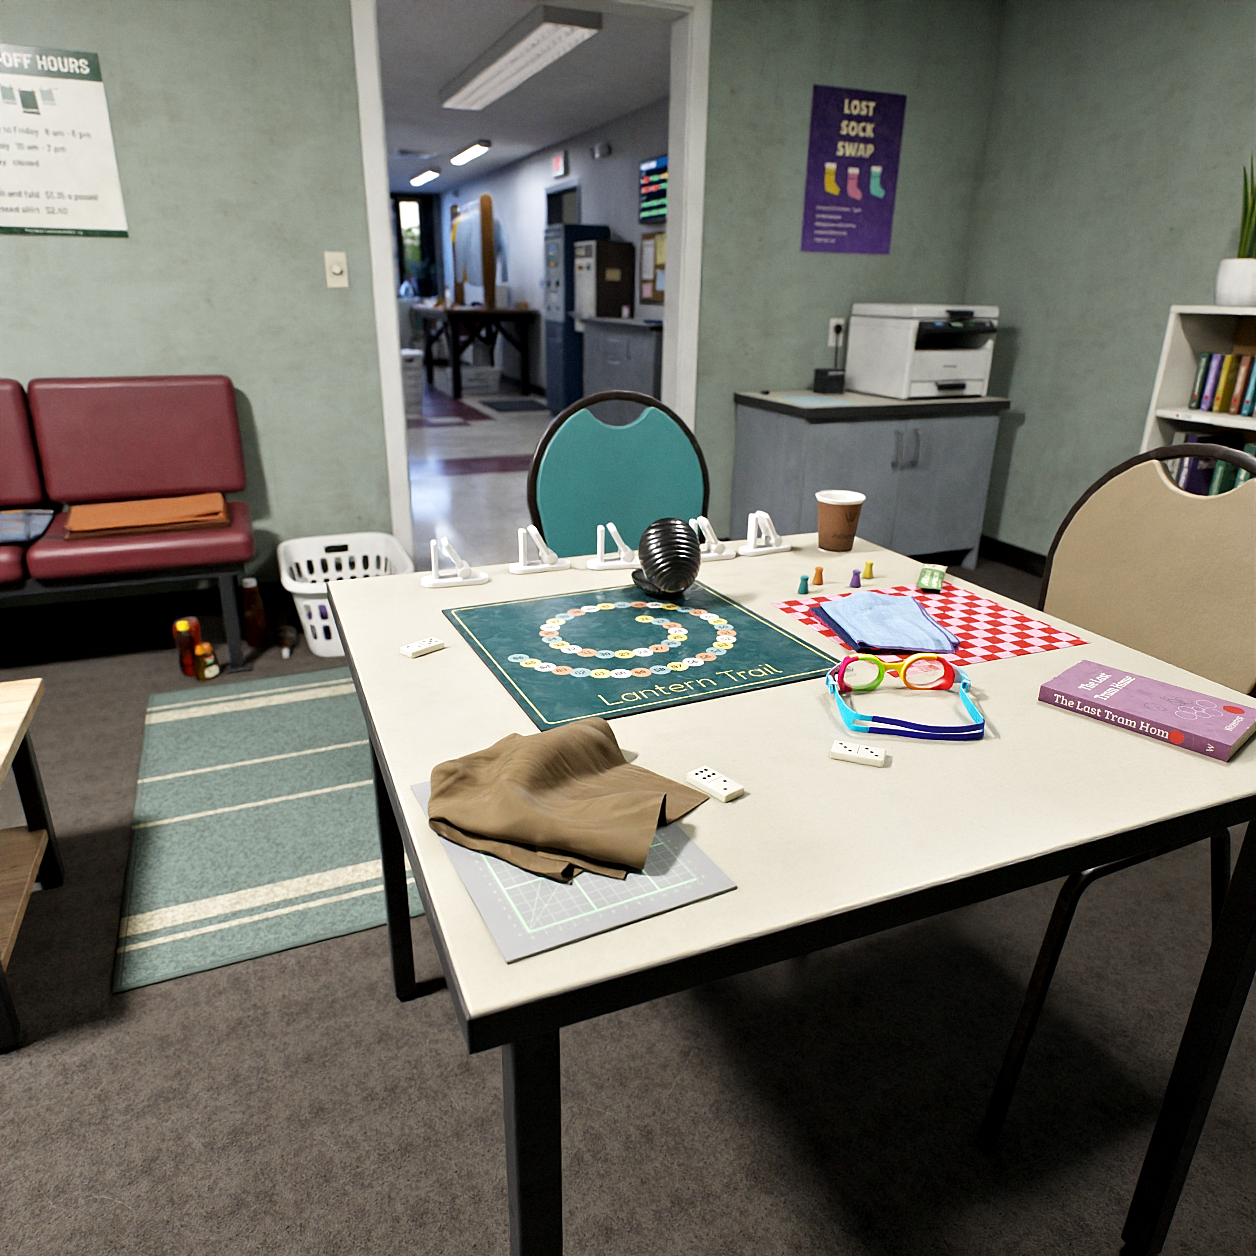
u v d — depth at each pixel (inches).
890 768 31.96
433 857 26.57
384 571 131.94
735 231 140.14
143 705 101.36
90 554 98.99
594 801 27.75
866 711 36.28
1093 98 132.28
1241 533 50.65
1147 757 33.00
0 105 101.68
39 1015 58.44
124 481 113.54
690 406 146.64
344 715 99.27
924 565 53.39
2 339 109.13
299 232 117.39
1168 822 29.23
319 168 115.83
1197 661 52.44
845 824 28.55
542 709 35.72
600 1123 51.50
